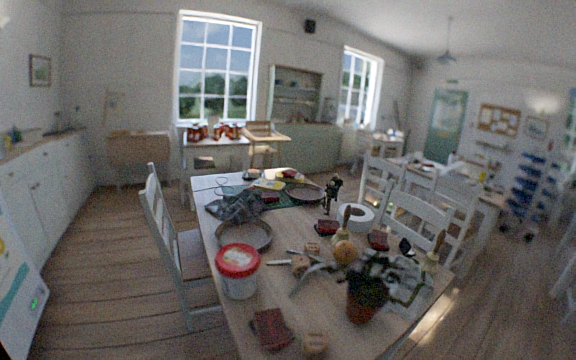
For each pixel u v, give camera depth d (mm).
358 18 3016
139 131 2251
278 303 467
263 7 2689
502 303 1028
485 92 3350
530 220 1727
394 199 985
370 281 385
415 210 881
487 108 3358
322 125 3469
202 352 796
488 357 676
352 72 4049
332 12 2940
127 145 2109
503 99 3036
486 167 2213
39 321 537
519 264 1401
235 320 403
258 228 768
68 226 1377
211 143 2012
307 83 3398
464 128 3867
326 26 3299
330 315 441
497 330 829
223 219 805
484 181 1579
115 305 890
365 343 364
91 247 1257
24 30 840
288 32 3001
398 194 968
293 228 802
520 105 2746
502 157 3183
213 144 2007
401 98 4936
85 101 1899
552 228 1973
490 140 3387
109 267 1145
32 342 410
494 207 1156
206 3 2293
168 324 899
